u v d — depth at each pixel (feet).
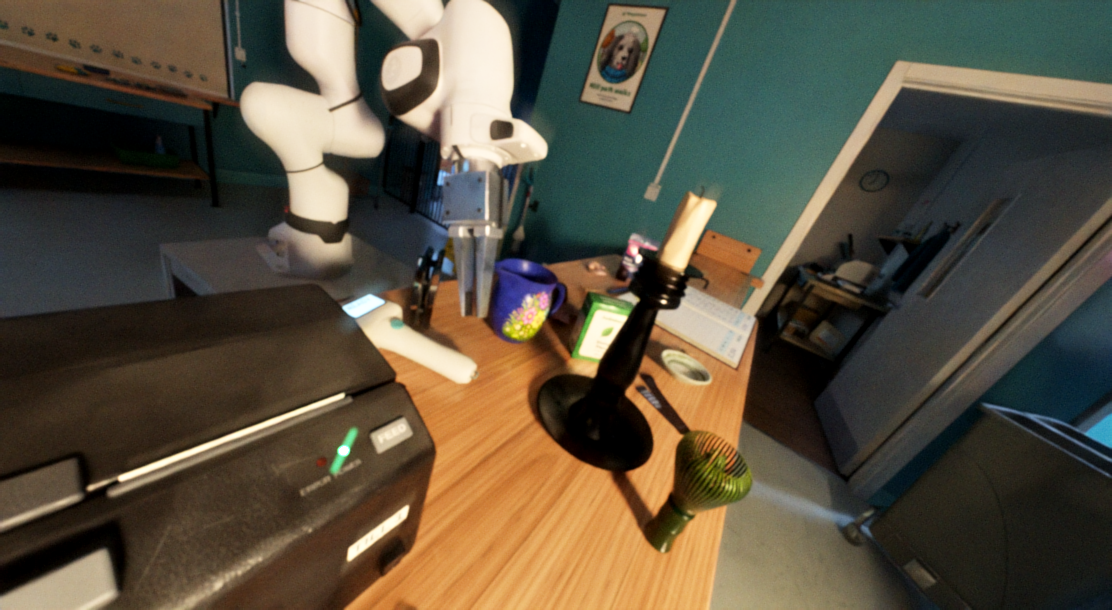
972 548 4.045
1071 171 5.298
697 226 1.022
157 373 0.520
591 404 1.320
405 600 0.726
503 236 10.380
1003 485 3.910
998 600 3.800
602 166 8.141
